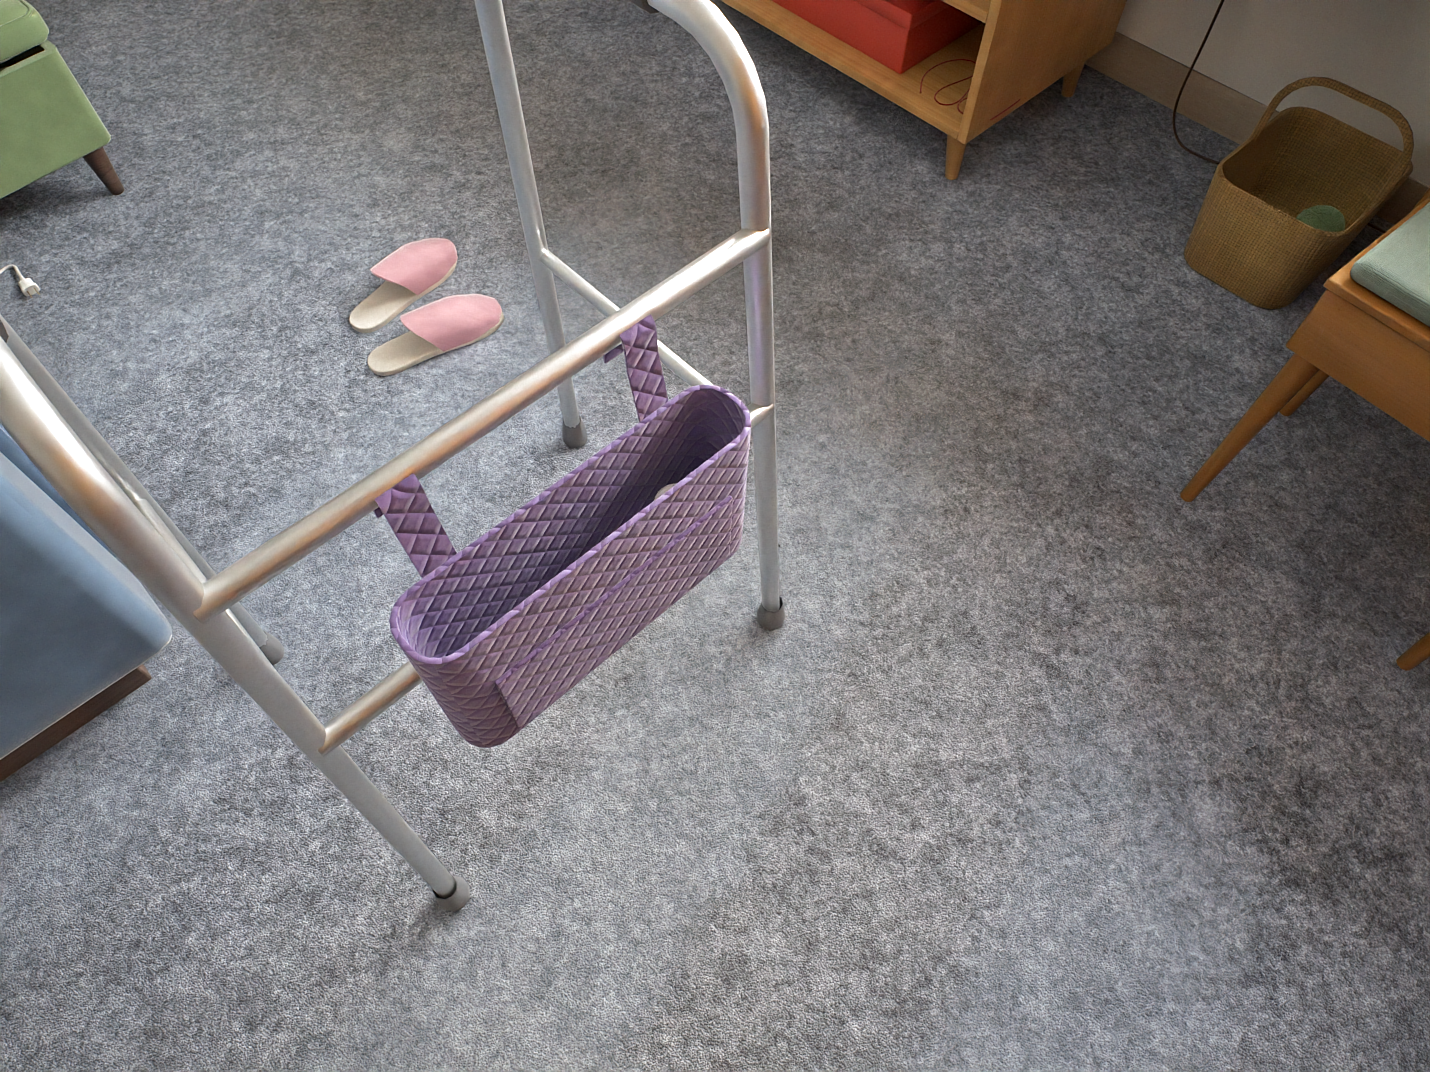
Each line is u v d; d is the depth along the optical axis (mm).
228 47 2125
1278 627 1374
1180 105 1984
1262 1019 1111
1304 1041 1099
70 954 1150
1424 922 1166
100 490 510
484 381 1618
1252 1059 1089
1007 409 1584
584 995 1125
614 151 1934
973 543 1449
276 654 1337
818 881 1192
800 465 1525
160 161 1921
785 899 1181
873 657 1351
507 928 1164
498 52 921
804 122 1982
